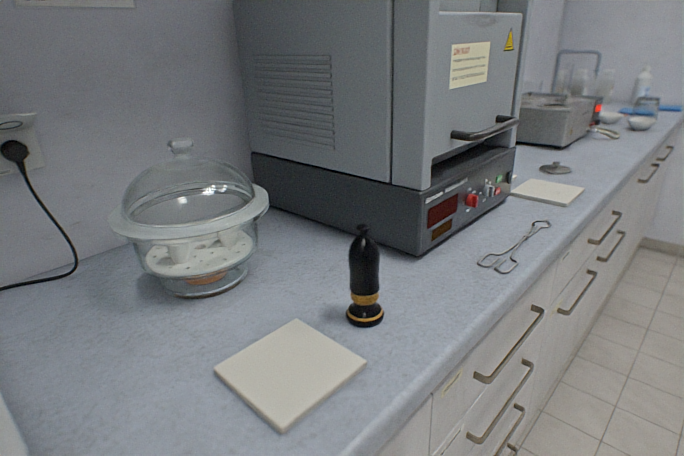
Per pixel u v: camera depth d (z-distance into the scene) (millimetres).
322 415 521
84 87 846
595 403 1632
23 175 778
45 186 840
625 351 1885
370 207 888
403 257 880
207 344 650
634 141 1680
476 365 827
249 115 1063
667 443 1466
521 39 960
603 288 1850
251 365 587
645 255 2657
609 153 1536
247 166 1182
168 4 923
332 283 797
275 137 1018
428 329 665
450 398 765
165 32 933
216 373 585
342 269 843
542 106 1610
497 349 904
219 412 531
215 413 530
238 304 744
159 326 695
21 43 758
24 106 784
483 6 930
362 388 559
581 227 1046
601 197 1155
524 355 1096
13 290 812
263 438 494
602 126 1947
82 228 910
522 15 942
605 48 2529
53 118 822
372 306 674
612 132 1833
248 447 484
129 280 832
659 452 1437
